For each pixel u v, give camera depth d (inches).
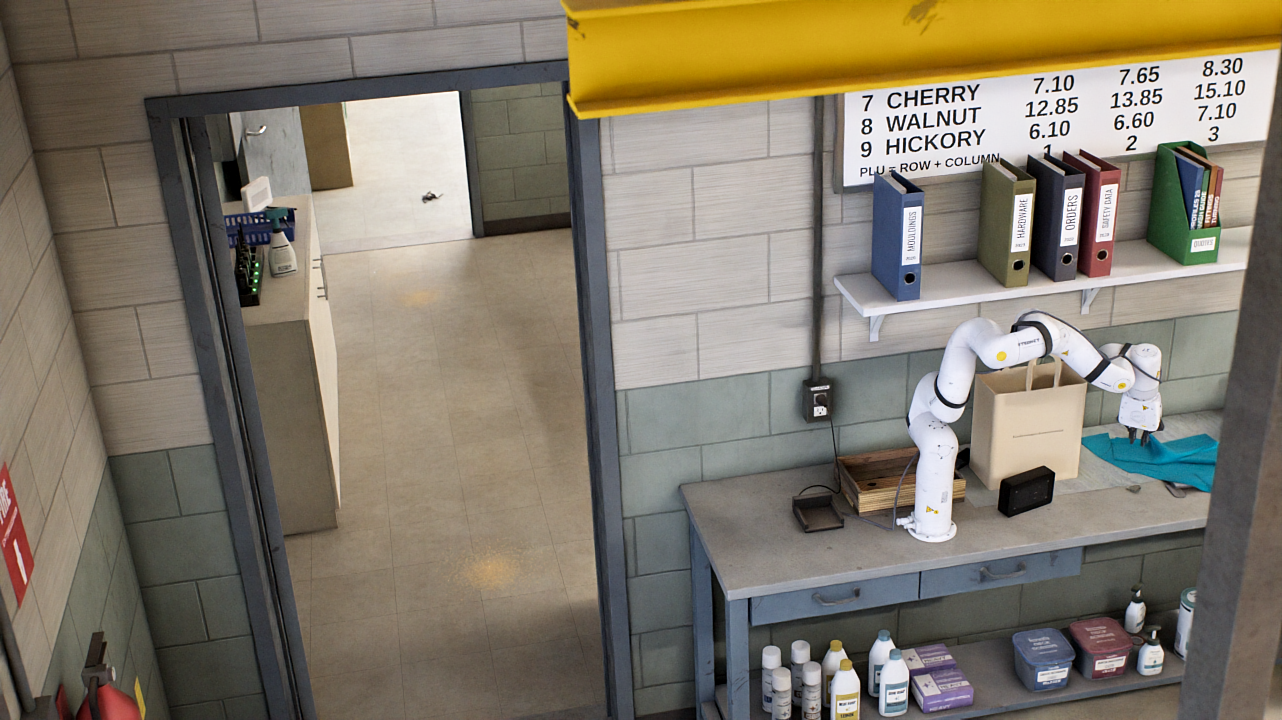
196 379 143.74
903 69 77.20
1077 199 144.48
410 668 190.48
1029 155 149.55
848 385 158.98
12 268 118.86
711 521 152.84
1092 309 160.90
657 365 153.23
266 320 207.74
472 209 335.69
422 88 135.05
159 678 156.82
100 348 140.40
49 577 117.74
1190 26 79.39
